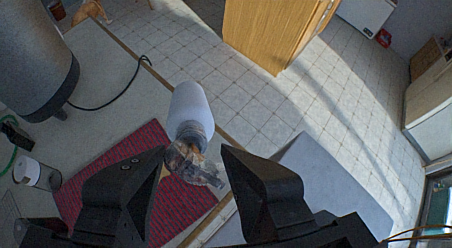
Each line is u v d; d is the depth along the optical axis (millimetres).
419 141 1433
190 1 2198
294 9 1085
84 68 455
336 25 2415
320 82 1759
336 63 1949
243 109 1509
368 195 414
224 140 404
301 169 435
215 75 1637
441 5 1183
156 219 313
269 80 1679
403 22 2023
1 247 170
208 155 386
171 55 1700
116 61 475
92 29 538
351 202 404
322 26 1920
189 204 334
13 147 316
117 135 381
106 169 77
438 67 1205
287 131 1462
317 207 394
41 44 226
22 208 257
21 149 320
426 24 1653
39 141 342
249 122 1462
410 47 2188
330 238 56
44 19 220
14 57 175
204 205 336
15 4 132
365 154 1443
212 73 1644
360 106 1695
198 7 2136
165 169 352
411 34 2025
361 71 1973
